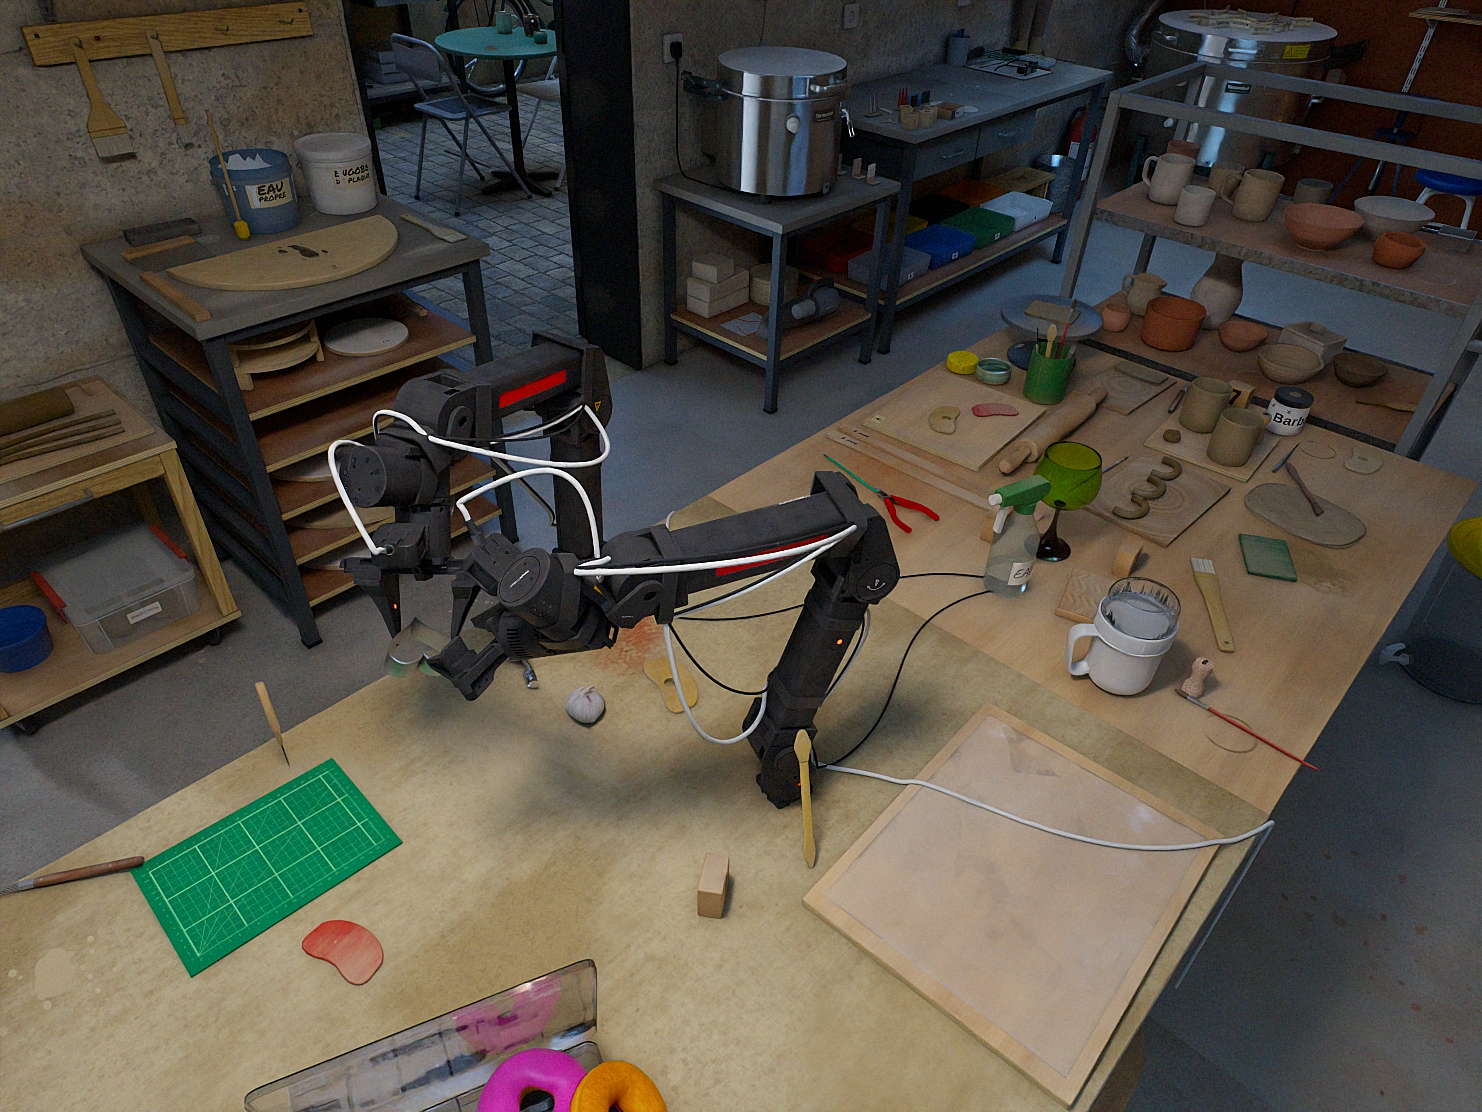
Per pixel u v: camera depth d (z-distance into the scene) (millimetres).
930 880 1136
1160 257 4923
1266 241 2095
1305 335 2288
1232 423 1835
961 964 1057
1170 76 2203
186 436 2566
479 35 5084
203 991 1020
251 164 2390
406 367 2620
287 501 2351
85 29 2073
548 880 1133
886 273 4072
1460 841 2181
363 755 1268
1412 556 1688
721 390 3692
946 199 4637
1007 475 1849
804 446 1906
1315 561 1667
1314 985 1901
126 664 2289
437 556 1046
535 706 1345
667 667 1403
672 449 3351
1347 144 1832
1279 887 2069
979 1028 1003
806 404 3629
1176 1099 1725
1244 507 1790
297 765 1252
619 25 3074
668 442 3386
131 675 2436
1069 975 1051
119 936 1065
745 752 1293
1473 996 1898
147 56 2188
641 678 1393
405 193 5303
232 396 2086
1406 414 2130
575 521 1338
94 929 1070
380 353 2380
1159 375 2159
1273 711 1387
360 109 2574
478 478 2704
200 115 2313
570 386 1200
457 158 5813
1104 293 4544
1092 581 1580
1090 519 1744
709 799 1231
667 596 920
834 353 3968
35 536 2461
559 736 1304
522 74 7019
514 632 953
